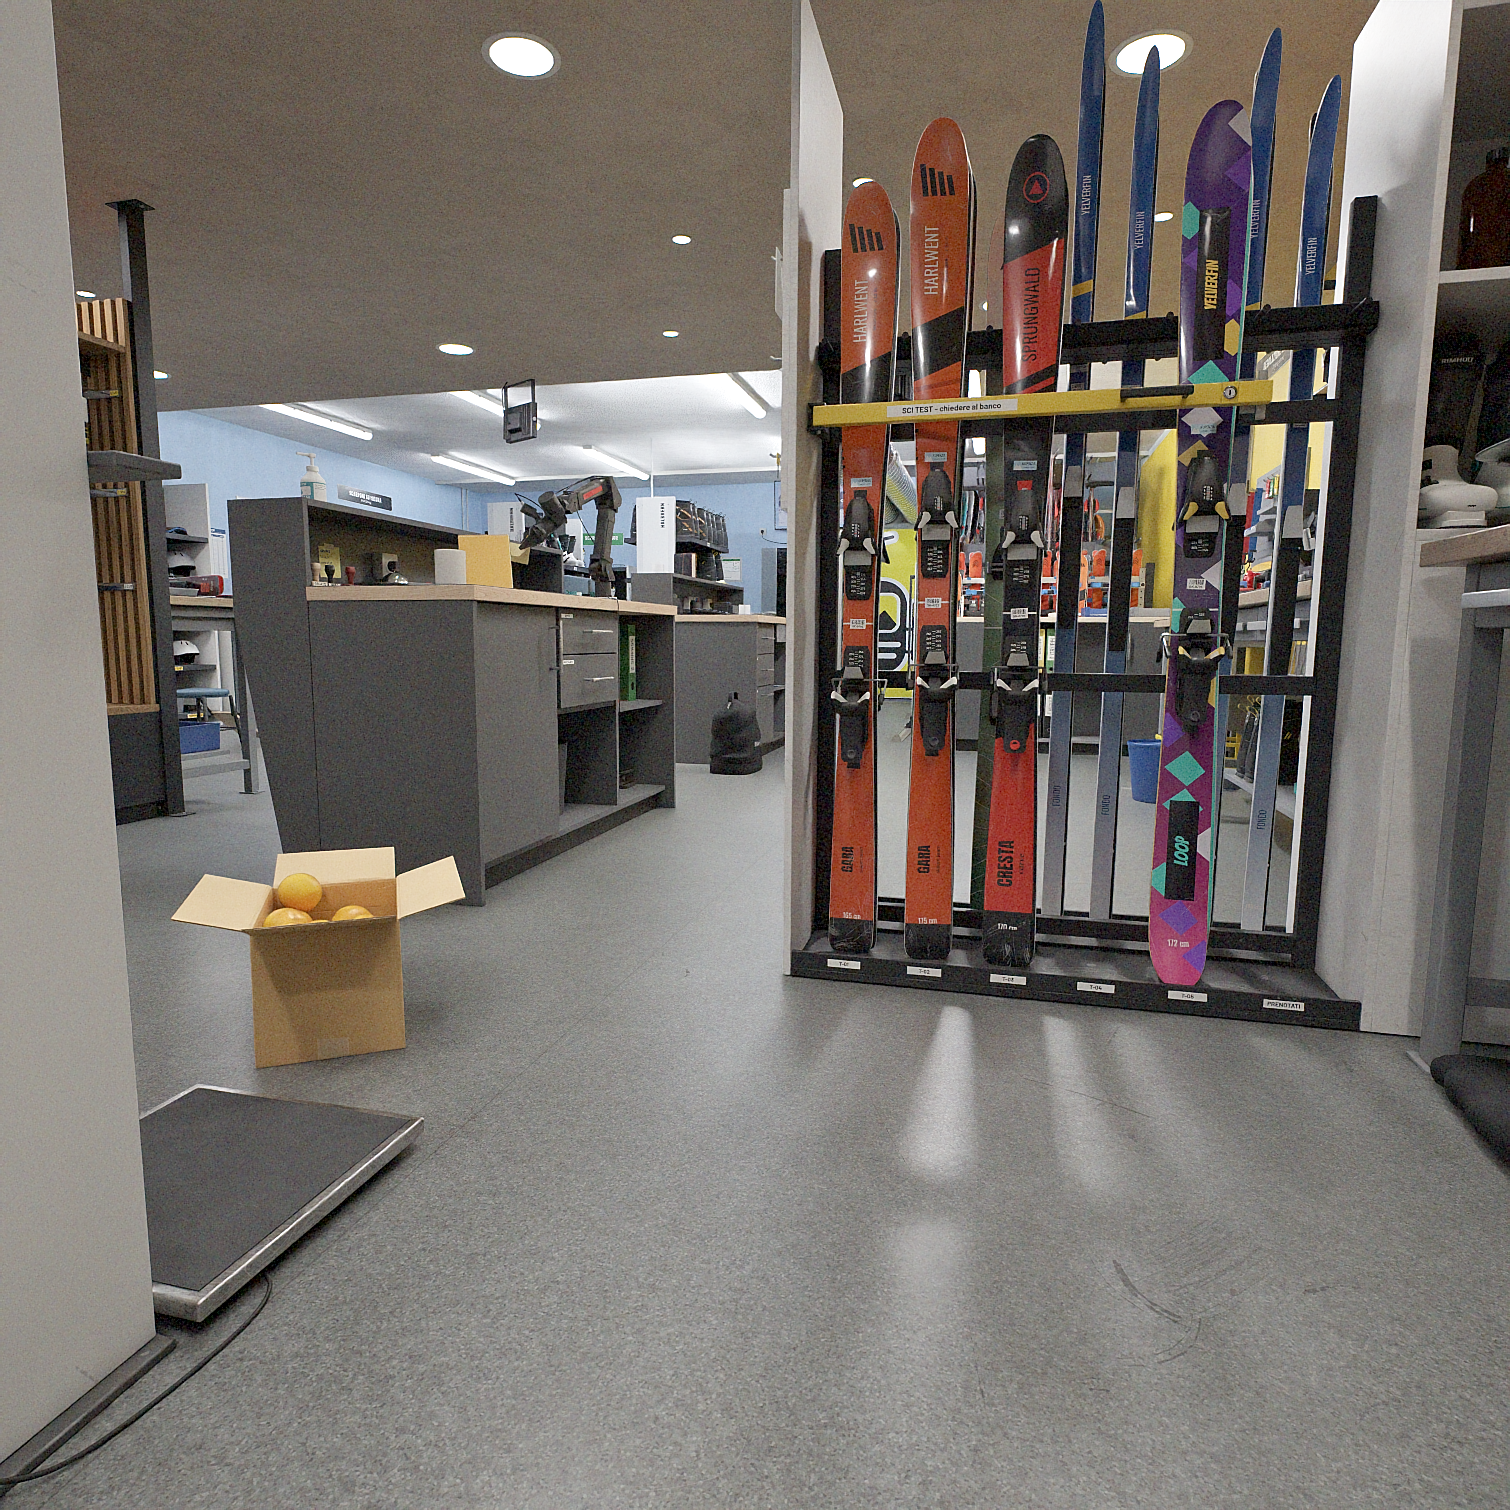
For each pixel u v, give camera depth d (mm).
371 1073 1592
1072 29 2532
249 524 2626
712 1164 1323
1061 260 1926
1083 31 2540
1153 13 2465
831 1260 1120
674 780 4084
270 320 4900
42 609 831
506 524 9278
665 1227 1180
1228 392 1787
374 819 2635
